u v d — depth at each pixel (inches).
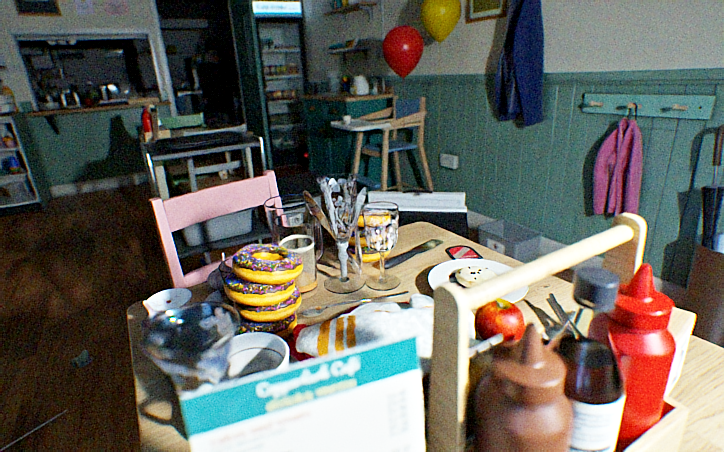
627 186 72.46
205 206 45.47
